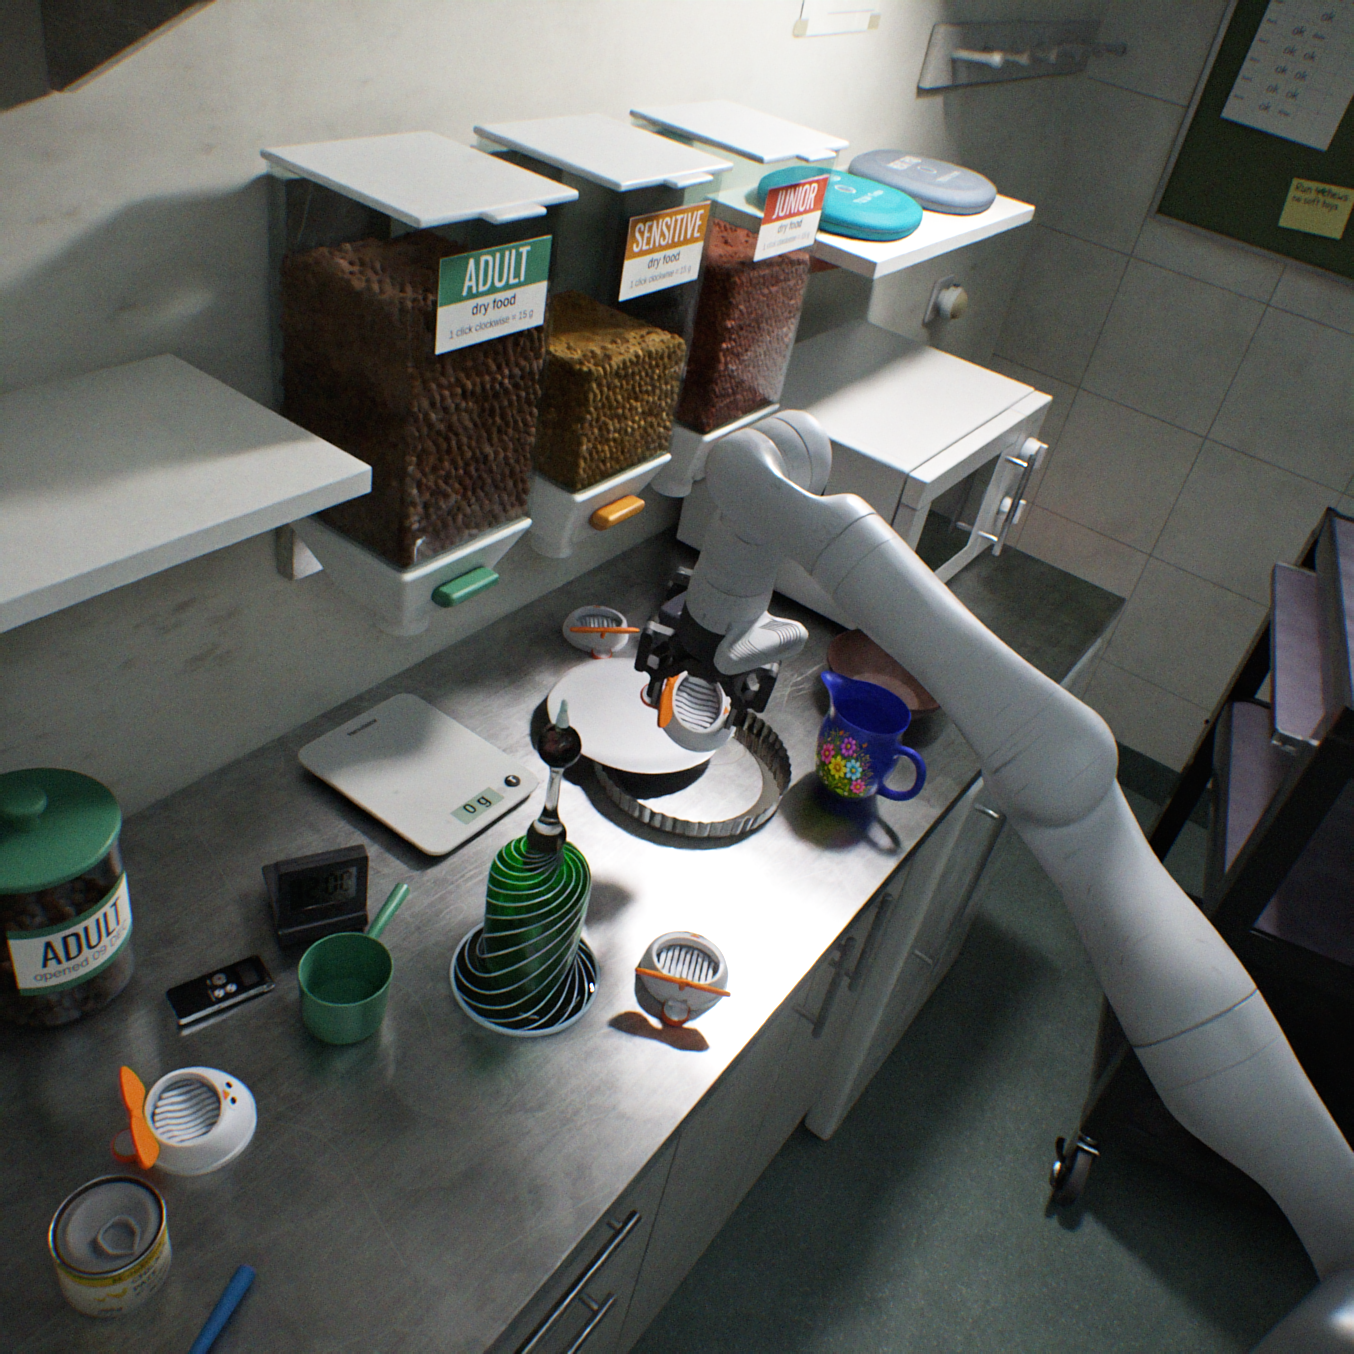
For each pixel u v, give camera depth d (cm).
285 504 85.0
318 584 127.9
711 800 138.3
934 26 183.0
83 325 92.3
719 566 101.1
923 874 169.0
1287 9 223.7
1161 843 247.2
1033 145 242.3
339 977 109.4
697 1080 108.0
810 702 157.3
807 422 94.6
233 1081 97.7
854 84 172.0
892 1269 194.1
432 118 111.2
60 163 85.0
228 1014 104.9
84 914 95.4
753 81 151.0
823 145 130.8
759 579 101.6
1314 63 224.6
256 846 120.7
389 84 105.4
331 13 97.3
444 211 89.4
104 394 91.9
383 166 95.7
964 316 256.0
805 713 155.1
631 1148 101.6
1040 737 82.3
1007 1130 219.2
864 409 169.6
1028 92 227.1
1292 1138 77.2
